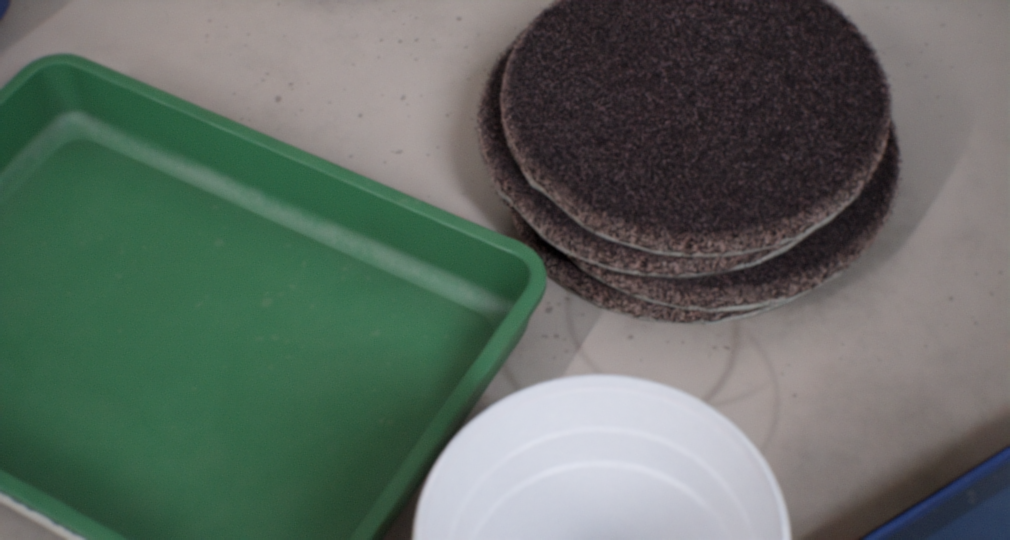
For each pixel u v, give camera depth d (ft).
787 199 1.570
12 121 1.770
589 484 1.245
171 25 1.947
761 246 1.562
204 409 1.589
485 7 1.946
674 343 1.626
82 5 1.975
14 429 1.583
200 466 1.548
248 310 1.664
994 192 1.734
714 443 1.158
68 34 1.944
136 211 1.754
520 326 1.540
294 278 1.688
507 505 1.219
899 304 1.645
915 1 1.924
